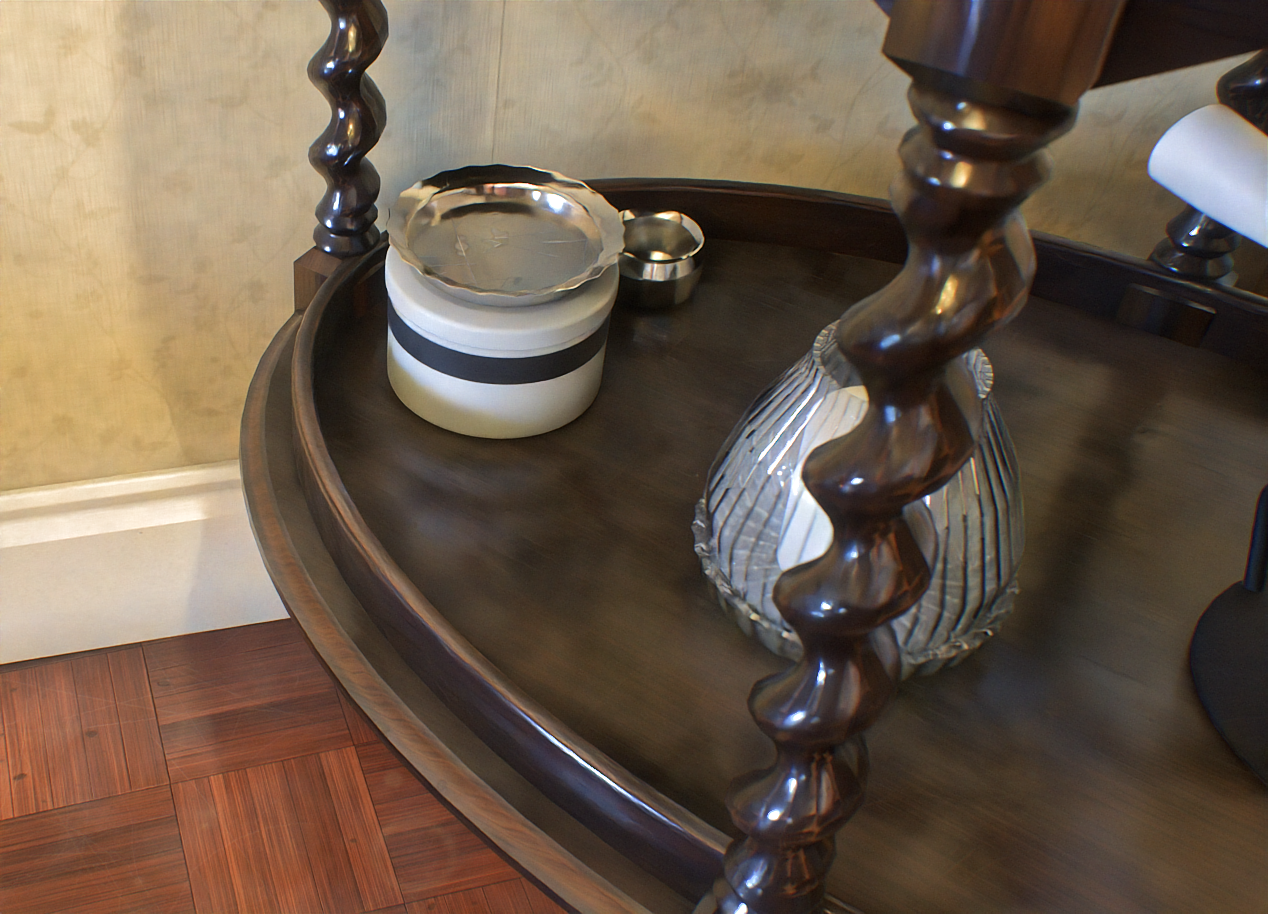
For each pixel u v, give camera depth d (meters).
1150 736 0.674
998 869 0.625
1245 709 0.678
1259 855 0.634
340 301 0.850
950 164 0.376
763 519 0.764
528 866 0.628
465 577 0.732
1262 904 0.619
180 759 1.035
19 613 1.067
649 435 0.809
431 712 0.673
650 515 0.765
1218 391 0.842
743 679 0.690
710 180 0.925
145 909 0.955
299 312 0.893
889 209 0.907
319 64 0.796
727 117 0.965
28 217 0.905
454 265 0.786
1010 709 0.682
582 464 0.791
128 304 0.954
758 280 0.911
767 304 0.893
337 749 1.042
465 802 0.648
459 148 0.937
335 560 0.735
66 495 1.025
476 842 0.992
